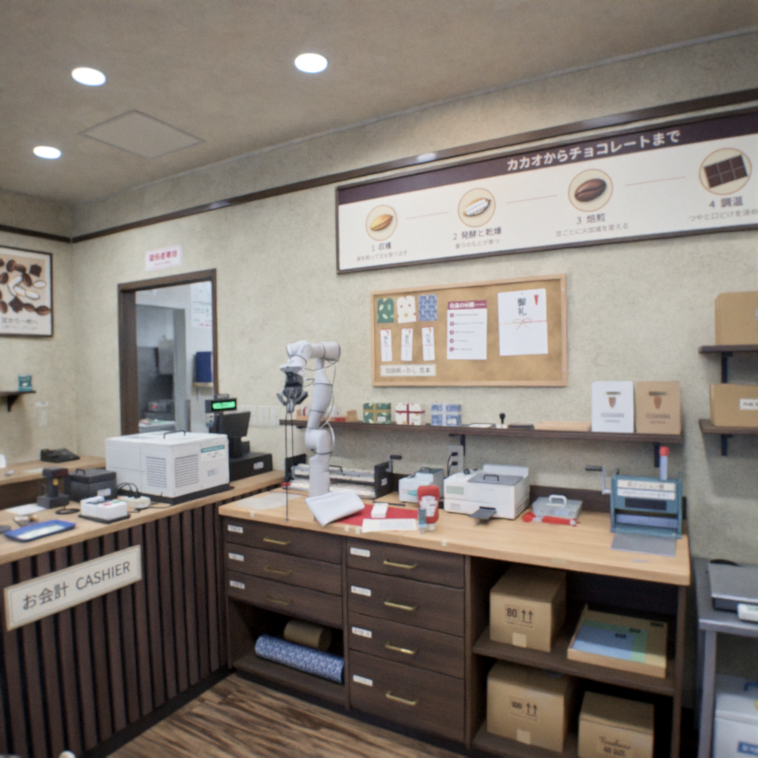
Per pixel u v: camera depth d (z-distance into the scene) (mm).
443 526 2103
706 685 1570
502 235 2420
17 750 1662
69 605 1843
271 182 3077
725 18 1882
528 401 2398
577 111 2258
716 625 1540
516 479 2217
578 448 2298
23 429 3723
